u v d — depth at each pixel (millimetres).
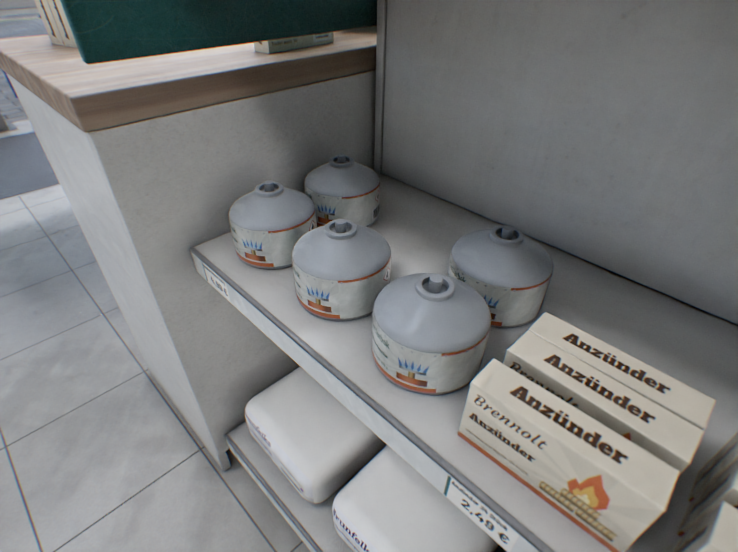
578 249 545
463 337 348
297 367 865
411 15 570
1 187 1872
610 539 275
